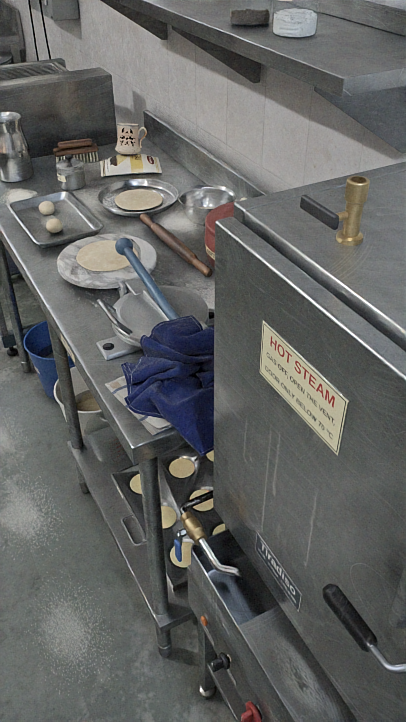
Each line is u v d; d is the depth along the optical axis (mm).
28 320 2945
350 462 709
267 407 858
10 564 1932
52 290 1544
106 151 2265
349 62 1036
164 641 1645
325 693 983
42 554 1959
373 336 629
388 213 815
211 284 1560
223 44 1241
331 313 662
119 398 1231
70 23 2847
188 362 1217
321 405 726
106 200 1941
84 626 1775
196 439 1157
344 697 918
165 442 1166
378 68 1006
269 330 784
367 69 1002
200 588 1214
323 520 810
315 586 893
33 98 2187
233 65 1596
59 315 1460
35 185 2037
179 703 1612
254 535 1049
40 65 2653
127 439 1149
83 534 2015
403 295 664
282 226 789
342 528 771
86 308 1482
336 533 789
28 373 2644
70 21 2839
